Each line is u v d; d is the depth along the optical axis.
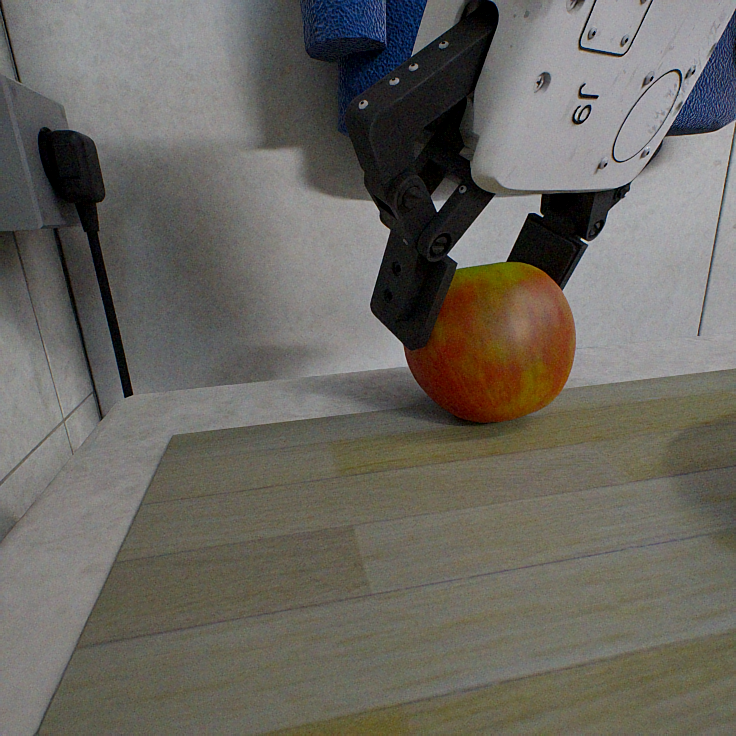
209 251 0.458
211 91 0.418
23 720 0.096
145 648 0.109
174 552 0.140
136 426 0.229
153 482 0.177
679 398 0.227
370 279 0.494
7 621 0.120
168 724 0.093
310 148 0.446
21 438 0.346
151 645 0.110
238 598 0.122
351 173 0.460
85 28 0.389
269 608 0.119
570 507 0.151
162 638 0.112
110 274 0.449
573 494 0.158
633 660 0.101
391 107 0.124
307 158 0.449
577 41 0.124
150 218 0.440
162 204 0.439
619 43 0.131
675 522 0.142
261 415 0.234
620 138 0.163
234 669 0.103
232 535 0.146
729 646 0.103
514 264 0.195
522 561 0.130
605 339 0.567
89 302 0.453
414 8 0.350
